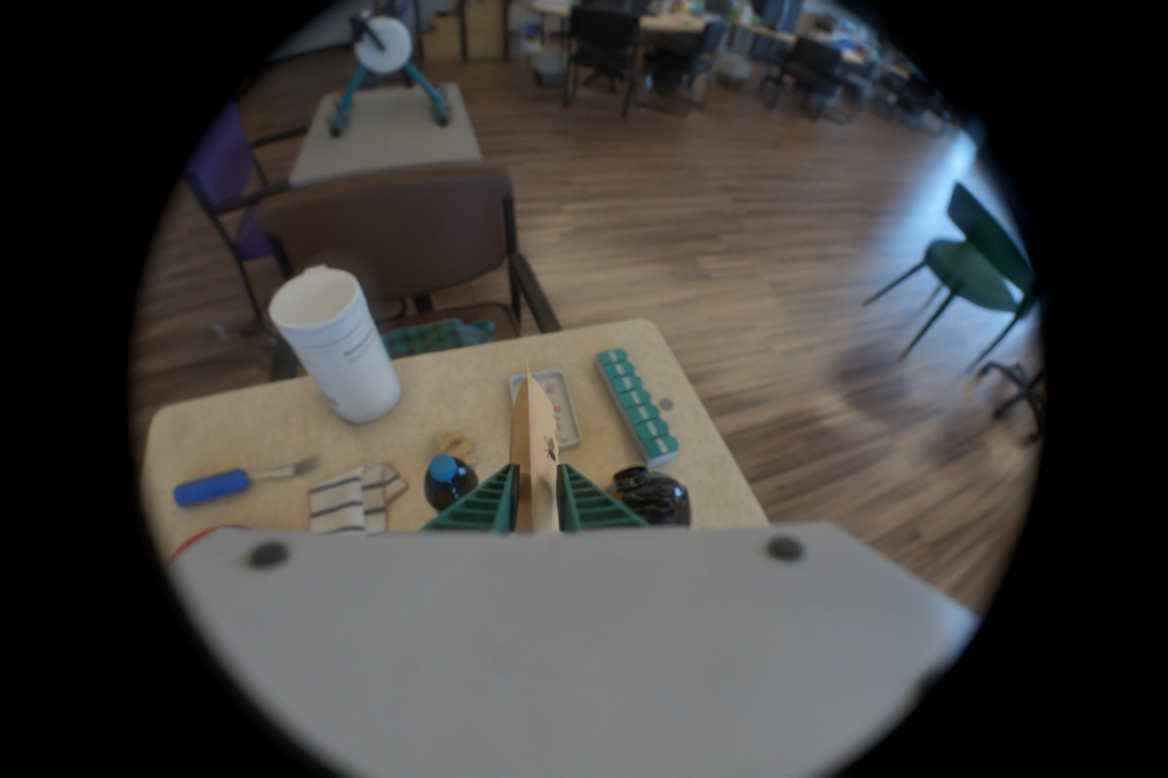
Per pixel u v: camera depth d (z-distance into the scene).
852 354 1.865
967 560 1.277
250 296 1.345
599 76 4.207
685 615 0.052
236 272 1.798
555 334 0.726
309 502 0.494
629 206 2.455
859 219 2.768
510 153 2.759
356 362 0.491
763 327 1.907
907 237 2.722
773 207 2.678
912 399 1.733
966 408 1.741
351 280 0.468
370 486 0.514
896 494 1.427
